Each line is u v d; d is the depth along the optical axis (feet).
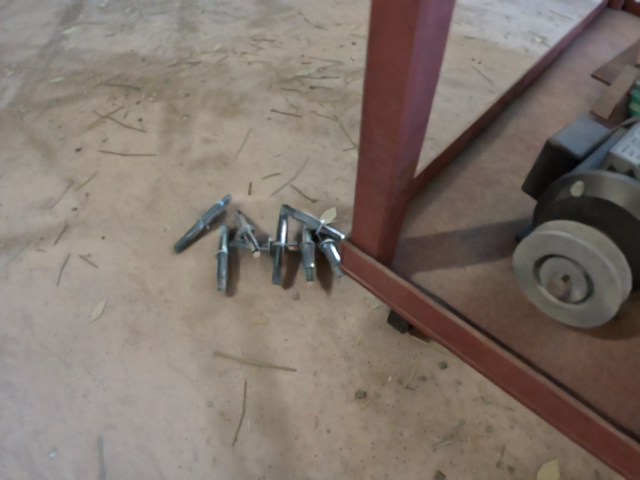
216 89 3.059
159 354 1.694
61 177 2.433
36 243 2.087
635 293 0.920
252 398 1.579
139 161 2.515
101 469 1.377
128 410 1.536
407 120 0.698
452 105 2.909
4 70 3.471
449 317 0.964
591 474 1.357
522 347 1.042
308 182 2.380
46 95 3.109
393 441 1.473
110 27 3.974
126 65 3.374
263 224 2.168
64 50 3.671
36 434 1.449
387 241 1.039
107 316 1.808
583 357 1.017
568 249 0.840
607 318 0.835
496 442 1.458
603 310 0.835
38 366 1.638
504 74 3.232
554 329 1.073
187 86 3.099
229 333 1.760
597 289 0.823
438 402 1.565
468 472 1.393
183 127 2.743
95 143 2.650
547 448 1.433
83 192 2.340
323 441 1.475
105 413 1.523
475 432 1.486
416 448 1.455
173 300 1.867
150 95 3.020
